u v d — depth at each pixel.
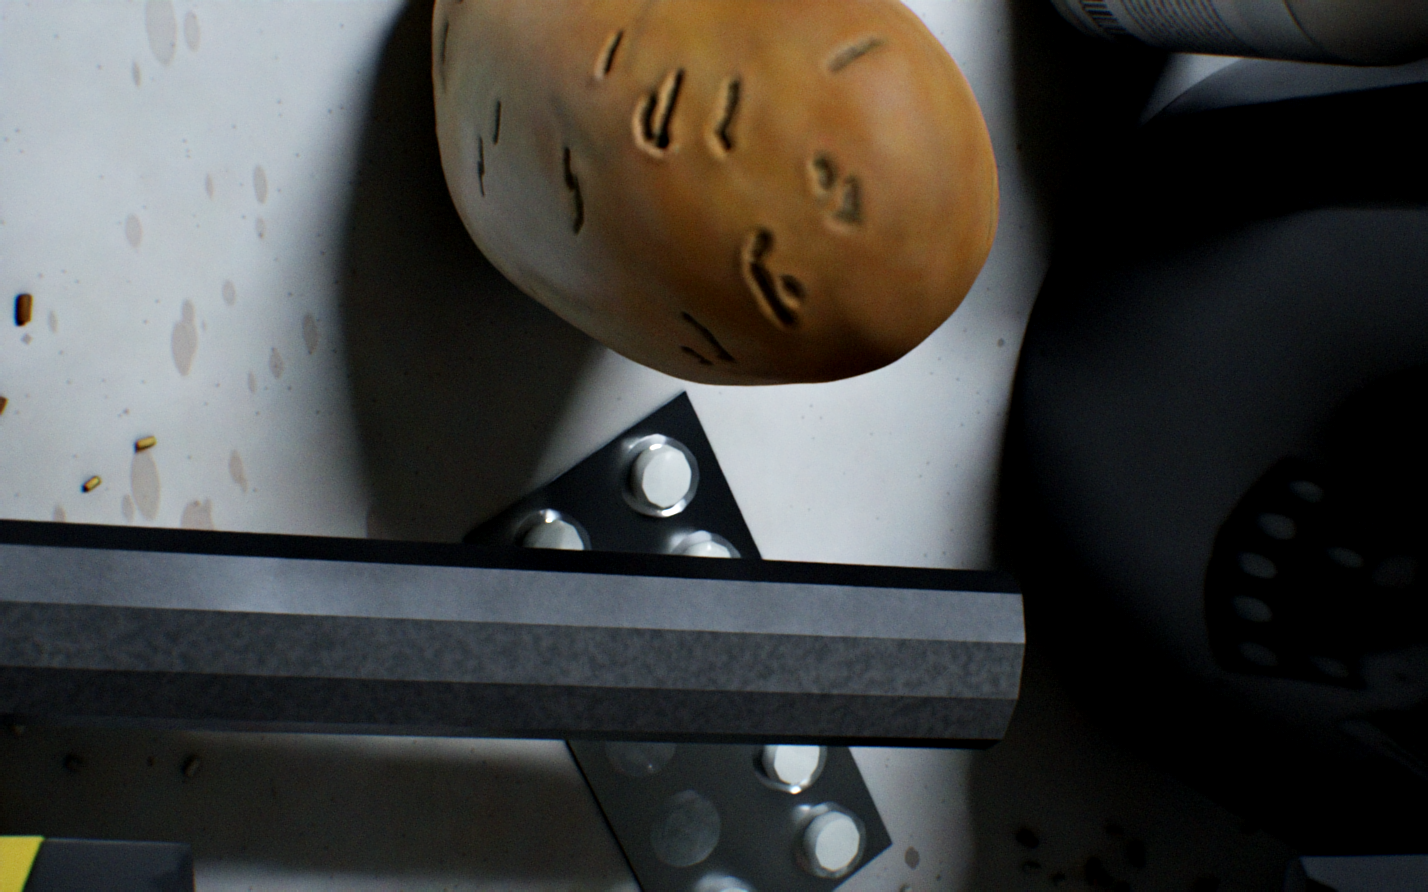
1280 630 0.457
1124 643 0.502
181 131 0.431
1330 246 0.458
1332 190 0.465
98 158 0.424
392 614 0.392
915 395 0.510
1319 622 0.448
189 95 0.430
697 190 0.380
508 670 0.400
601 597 0.406
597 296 0.400
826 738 0.426
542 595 0.402
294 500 0.450
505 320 0.465
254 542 0.388
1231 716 0.480
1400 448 0.431
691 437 0.486
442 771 0.471
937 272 0.380
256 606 0.385
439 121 0.430
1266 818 0.500
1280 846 0.576
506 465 0.469
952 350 0.513
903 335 0.386
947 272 0.381
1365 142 0.468
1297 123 0.488
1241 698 0.474
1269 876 0.576
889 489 0.511
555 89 0.396
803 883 0.513
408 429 0.458
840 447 0.504
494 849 0.479
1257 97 0.507
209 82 0.432
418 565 0.395
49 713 0.378
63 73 0.419
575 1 0.401
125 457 0.434
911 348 0.392
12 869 0.193
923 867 0.528
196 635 0.382
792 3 0.381
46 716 0.379
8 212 0.418
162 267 0.432
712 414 0.488
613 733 0.412
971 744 0.437
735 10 0.383
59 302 0.424
